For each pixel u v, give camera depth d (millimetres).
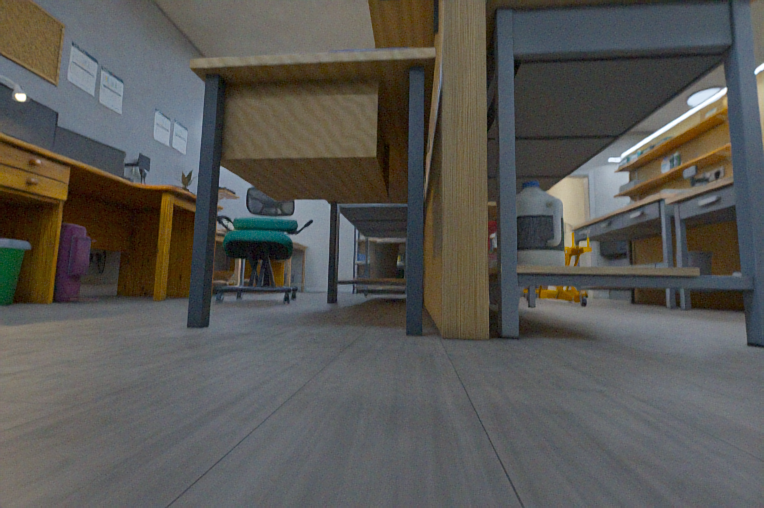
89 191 2332
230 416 313
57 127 2255
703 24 877
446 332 818
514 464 238
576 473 228
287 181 1224
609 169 5775
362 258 5659
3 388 380
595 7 908
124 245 2797
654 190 3693
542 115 1252
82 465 225
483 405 357
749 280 806
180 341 708
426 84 1023
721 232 2881
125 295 2815
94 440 261
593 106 1184
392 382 436
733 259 2770
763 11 3256
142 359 536
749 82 844
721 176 2874
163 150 3430
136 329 873
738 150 848
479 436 282
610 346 759
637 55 939
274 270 5241
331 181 1214
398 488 207
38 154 1663
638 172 3962
